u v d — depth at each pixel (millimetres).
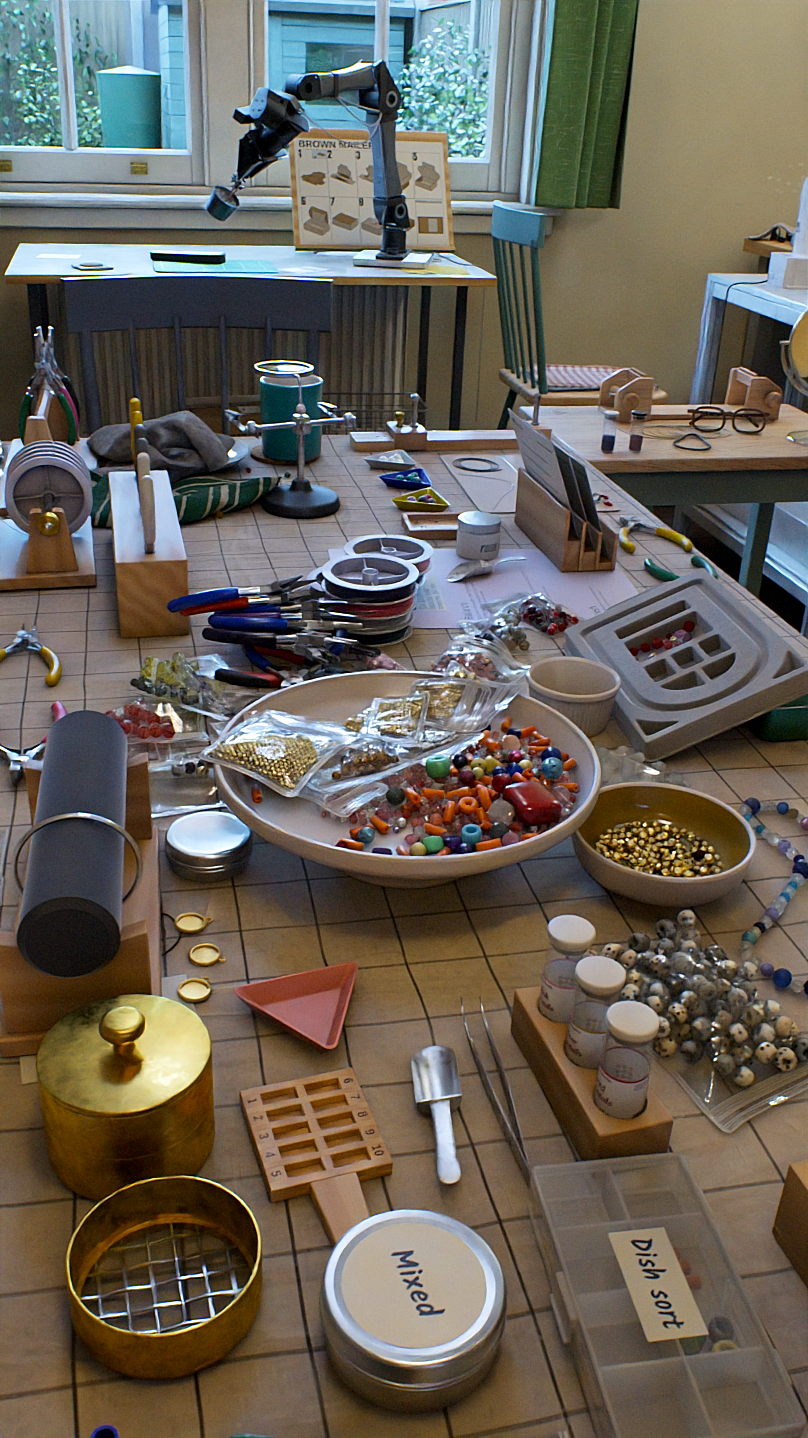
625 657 1006
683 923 696
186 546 1285
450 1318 459
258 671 1022
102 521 1321
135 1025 532
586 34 3378
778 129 3795
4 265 3522
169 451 1446
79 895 576
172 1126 526
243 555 1267
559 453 1233
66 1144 526
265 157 2941
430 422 3996
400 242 3230
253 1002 639
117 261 3131
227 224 3581
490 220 3729
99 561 1237
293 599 1021
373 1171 552
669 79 3662
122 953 599
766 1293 508
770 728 935
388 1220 497
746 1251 526
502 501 1455
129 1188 509
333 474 1537
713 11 3599
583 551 1247
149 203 3489
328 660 974
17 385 3680
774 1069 626
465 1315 460
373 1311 460
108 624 1097
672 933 692
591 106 3477
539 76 3585
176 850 747
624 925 730
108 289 1879
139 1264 504
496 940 713
